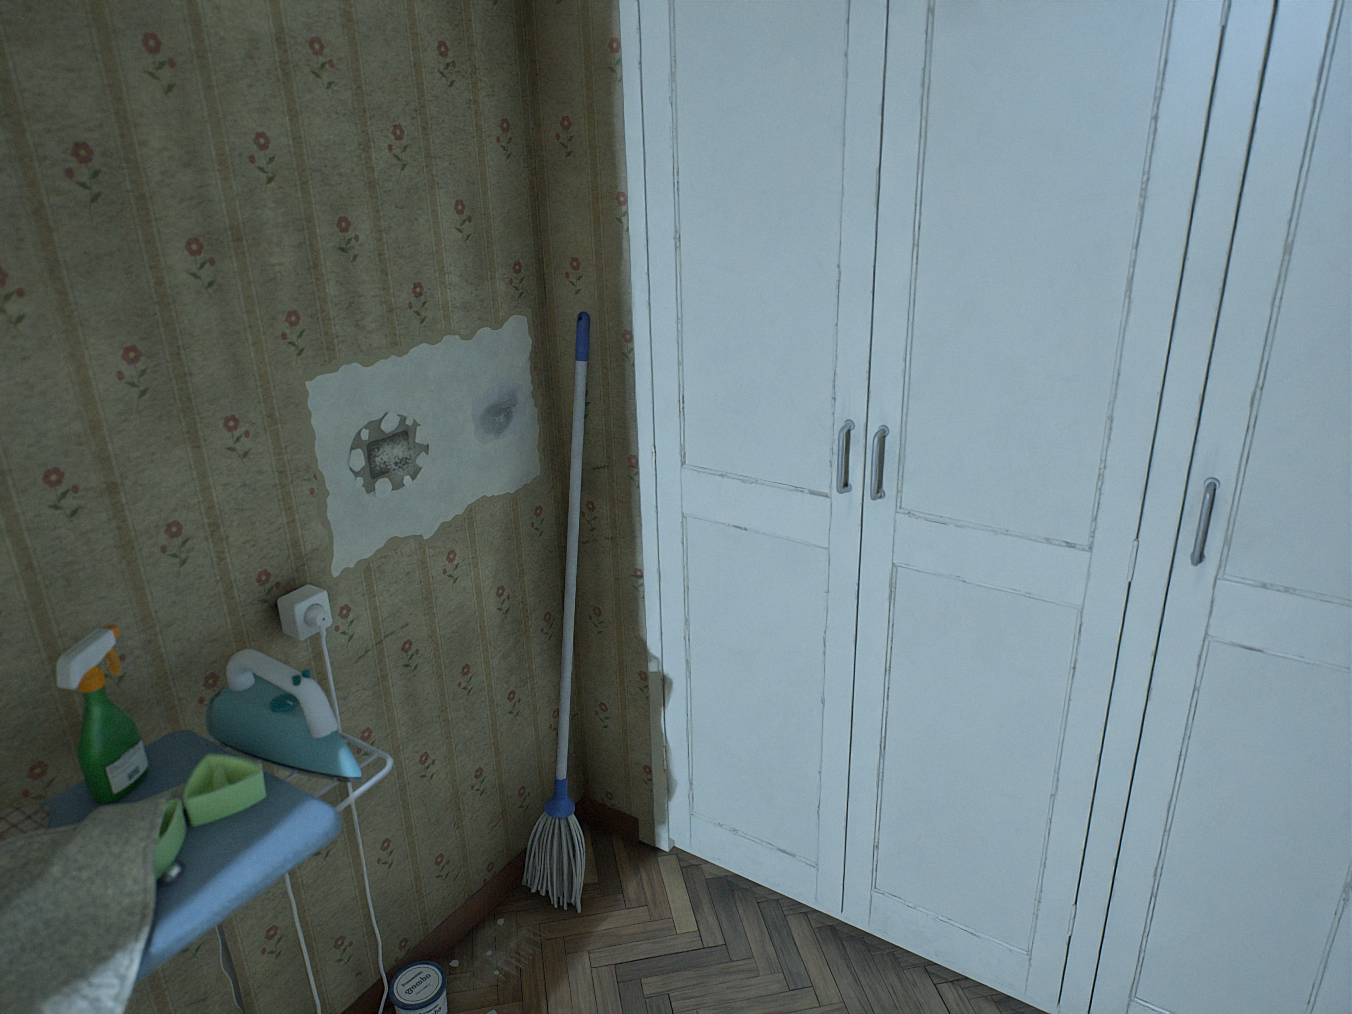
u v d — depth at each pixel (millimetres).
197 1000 1678
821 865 2183
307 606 1642
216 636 1573
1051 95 1426
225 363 1495
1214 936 1726
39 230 1249
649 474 2078
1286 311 1355
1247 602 1503
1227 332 1396
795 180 1687
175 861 1228
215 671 1584
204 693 1575
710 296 1859
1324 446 1384
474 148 1826
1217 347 1409
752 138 1705
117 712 1327
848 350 1730
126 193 1328
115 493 1394
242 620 1607
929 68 1503
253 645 1634
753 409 1890
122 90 1299
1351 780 1513
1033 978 1964
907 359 1678
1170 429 1480
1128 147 1394
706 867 2408
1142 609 1594
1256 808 1609
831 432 1806
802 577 1959
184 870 1213
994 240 1538
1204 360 1423
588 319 2014
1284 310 1356
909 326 1656
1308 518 1425
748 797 2249
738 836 2300
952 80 1494
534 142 1953
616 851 2467
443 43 1720
